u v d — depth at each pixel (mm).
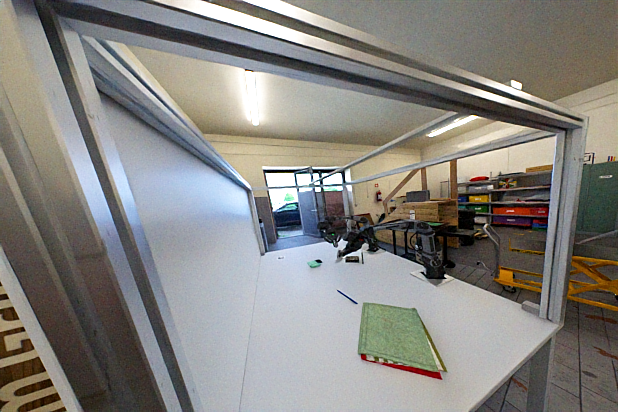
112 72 145
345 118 3248
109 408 111
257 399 364
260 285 879
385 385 371
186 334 225
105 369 111
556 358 919
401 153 5641
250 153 3799
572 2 1460
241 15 117
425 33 1638
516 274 1814
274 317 622
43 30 93
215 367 284
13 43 82
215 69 1866
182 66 1794
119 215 120
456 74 208
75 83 106
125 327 110
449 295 670
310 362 438
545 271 496
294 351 474
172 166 274
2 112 87
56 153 91
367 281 833
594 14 1582
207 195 411
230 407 310
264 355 468
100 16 107
